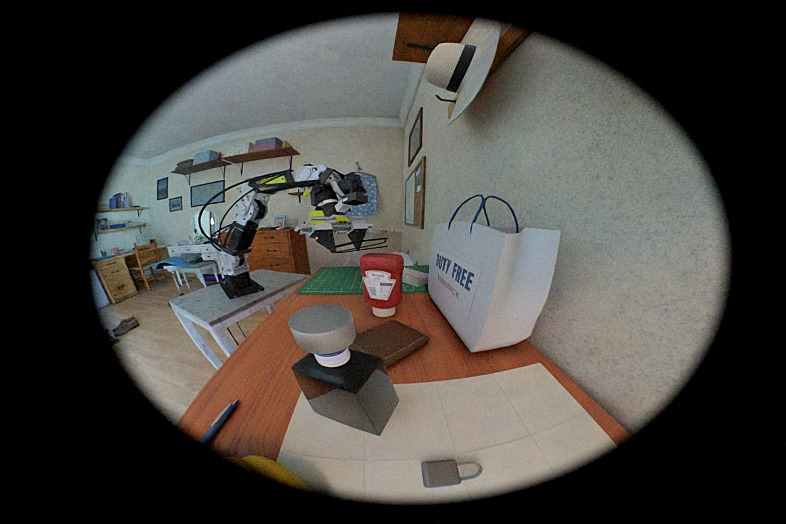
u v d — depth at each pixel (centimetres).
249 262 182.9
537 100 20.2
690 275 7.4
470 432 11.9
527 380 19.0
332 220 40.4
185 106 63.4
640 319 12.0
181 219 182.0
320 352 9.3
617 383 11.6
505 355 25.2
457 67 22.5
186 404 34.0
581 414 10.9
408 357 25.8
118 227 98.8
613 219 15.9
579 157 18.2
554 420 11.3
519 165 31.3
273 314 35.5
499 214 41.1
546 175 25.4
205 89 55.2
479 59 18.8
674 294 8.8
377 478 6.2
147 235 163.8
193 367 60.3
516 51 15.9
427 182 105.6
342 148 198.6
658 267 10.8
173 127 84.9
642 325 11.6
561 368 21.2
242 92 81.0
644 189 11.2
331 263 246.2
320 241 38.8
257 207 44.2
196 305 37.2
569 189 21.7
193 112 78.6
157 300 120.6
